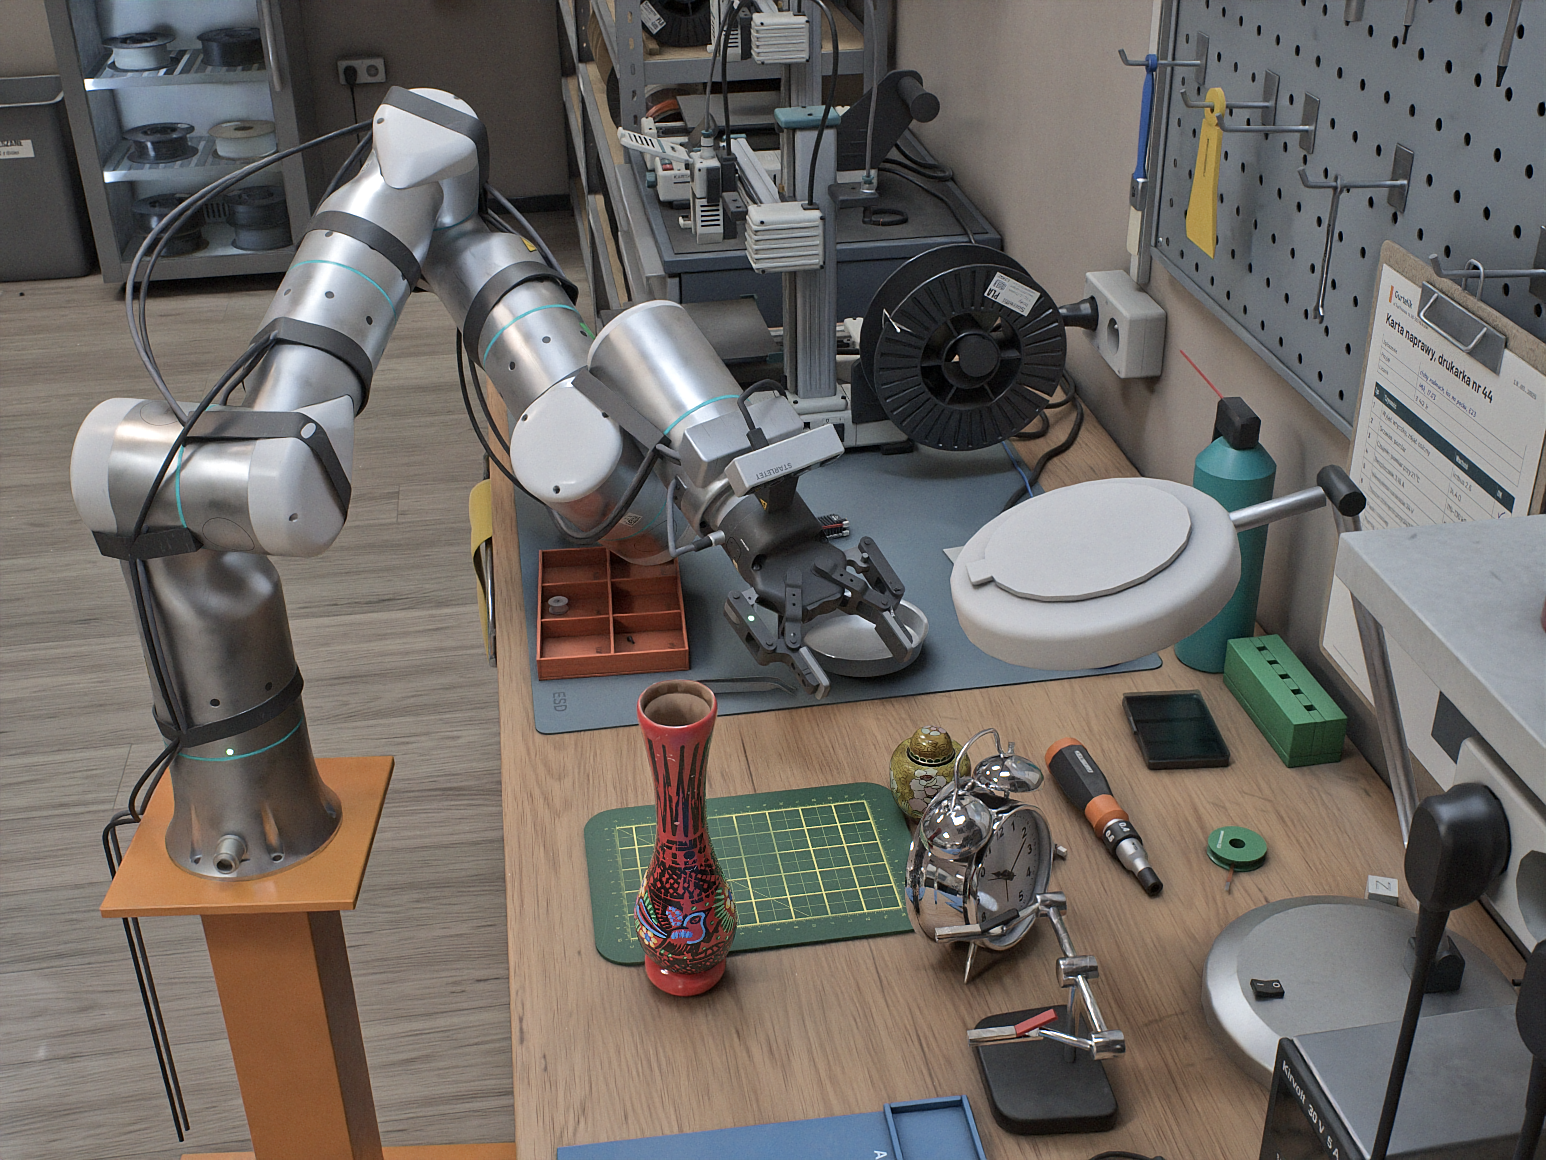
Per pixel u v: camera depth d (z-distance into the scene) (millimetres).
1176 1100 1070
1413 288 1124
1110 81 1834
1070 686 1479
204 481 1381
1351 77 1283
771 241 1701
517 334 1586
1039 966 1177
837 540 1713
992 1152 1037
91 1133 2250
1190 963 1177
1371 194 1269
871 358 1799
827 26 2955
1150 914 1221
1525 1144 662
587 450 1417
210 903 1534
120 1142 2236
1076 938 1201
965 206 2387
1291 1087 883
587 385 1434
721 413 1393
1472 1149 832
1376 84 1247
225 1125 2258
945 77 2512
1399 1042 756
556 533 1737
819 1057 1107
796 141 1722
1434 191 1182
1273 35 1405
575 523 1492
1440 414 1105
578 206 5298
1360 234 1291
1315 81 1340
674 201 2395
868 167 1703
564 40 5413
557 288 1631
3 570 3588
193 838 1567
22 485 3939
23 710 3126
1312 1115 861
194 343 4690
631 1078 1094
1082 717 1438
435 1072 2333
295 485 1376
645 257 2322
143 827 1632
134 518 1410
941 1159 1029
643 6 2793
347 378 1474
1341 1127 840
